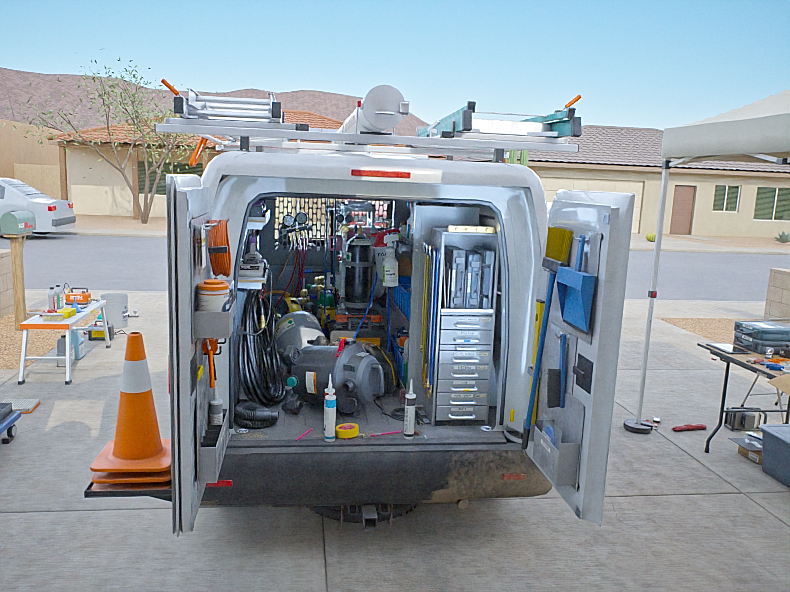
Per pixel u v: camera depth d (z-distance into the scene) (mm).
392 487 3116
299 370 3428
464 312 3300
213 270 2521
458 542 3394
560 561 3260
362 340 4224
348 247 4359
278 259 4880
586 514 2463
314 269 4929
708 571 3227
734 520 3741
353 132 3678
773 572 3241
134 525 3428
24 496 3681
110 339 7063
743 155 4859
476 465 3152
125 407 2353
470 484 3169
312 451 3054
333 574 3077
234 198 2925
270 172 2852
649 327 4956
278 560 3170
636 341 8047
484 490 3188
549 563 3239
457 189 3045
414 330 3617
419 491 3141
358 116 3141
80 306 6190
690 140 4417
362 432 3276
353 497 3104
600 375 2366
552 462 2526
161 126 2997
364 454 3078
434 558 3241
